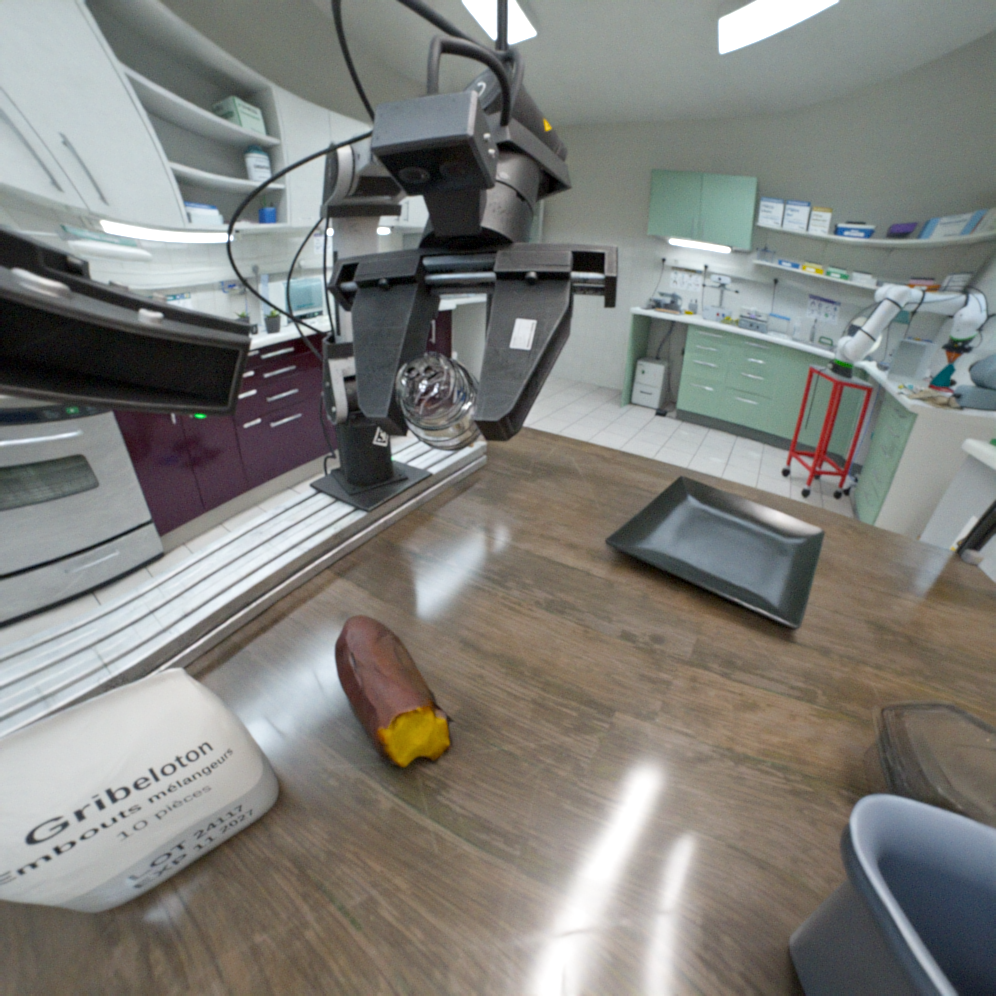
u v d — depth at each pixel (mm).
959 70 2366
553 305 190
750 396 3366
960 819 158
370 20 2090
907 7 2059
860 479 2416
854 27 2094
